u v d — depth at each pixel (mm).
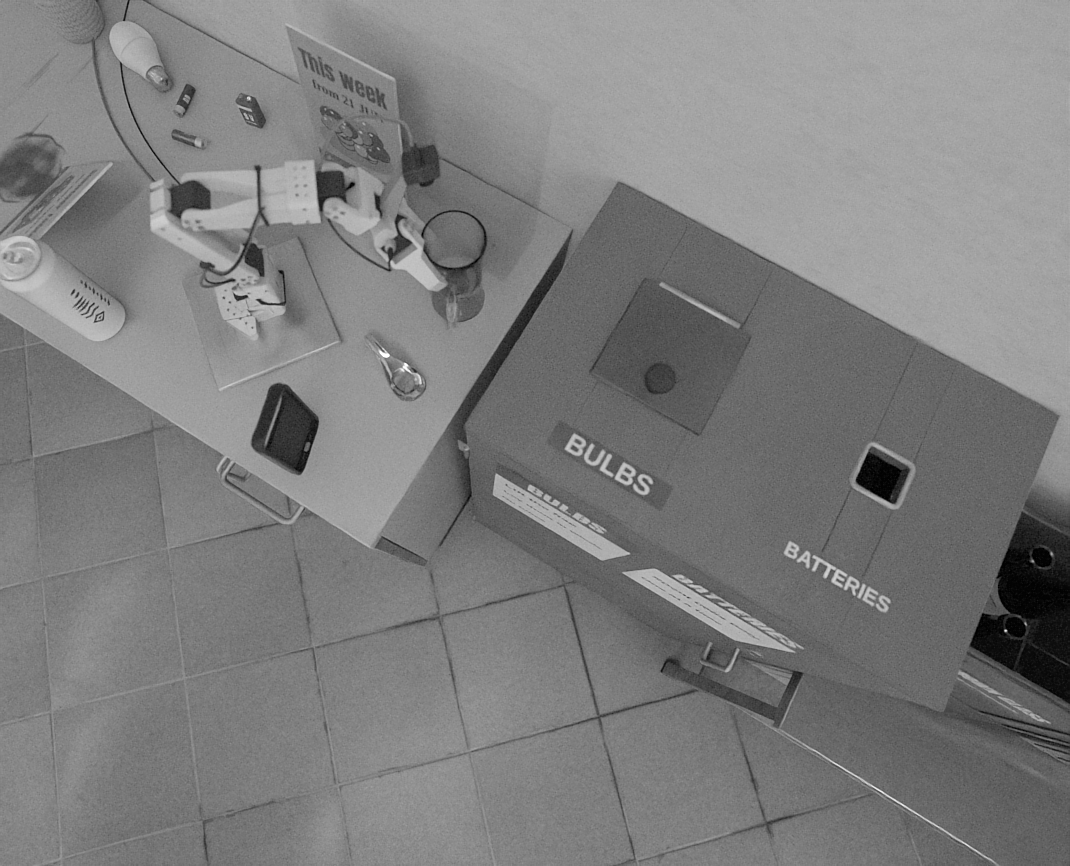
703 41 534
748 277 714
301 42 707
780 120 559
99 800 1493
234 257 671
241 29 896
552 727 1544
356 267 861
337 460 798
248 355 820
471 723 1543
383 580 1621
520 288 856
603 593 1421
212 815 1488
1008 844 901
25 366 1747
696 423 665
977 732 935
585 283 710
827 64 494
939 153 507
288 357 820
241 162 898
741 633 858
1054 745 879
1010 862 896
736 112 577
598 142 709
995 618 740
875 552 643
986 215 531
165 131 909
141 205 880
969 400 683
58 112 915
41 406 1720
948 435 673
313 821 1488
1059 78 421
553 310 702
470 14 646
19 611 1592
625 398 679
